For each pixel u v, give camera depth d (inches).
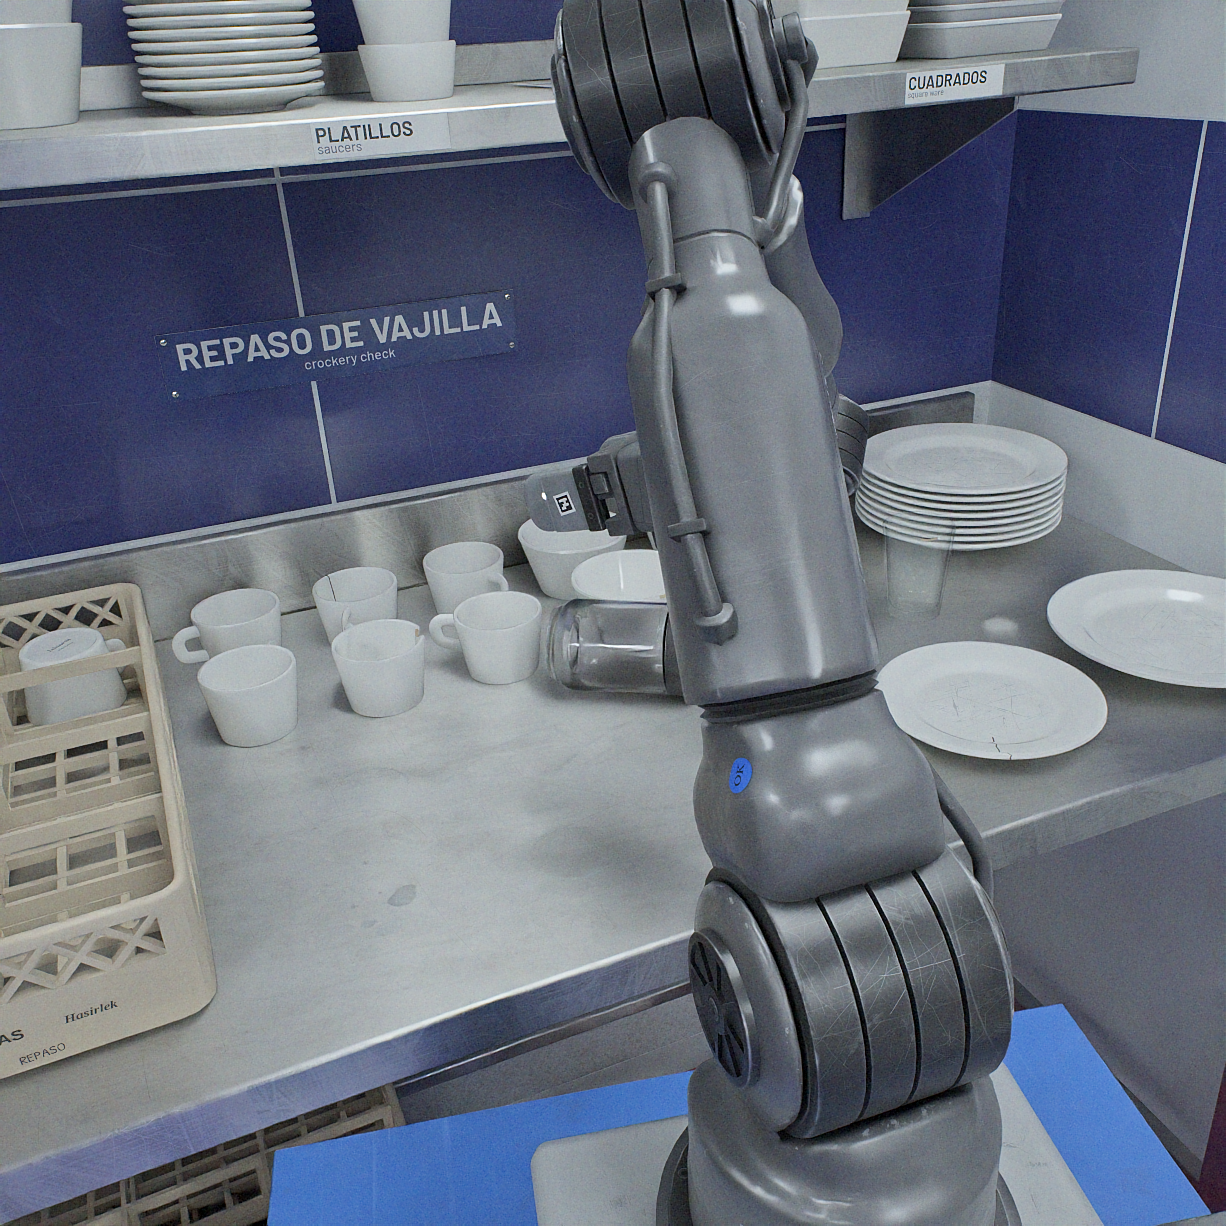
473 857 34.84
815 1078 13.06
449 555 49.68
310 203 45.15
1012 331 58.87
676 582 14.23
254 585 49.01
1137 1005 61.25
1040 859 66.02
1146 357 51.46
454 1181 26.66
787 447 13.85
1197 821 54.58
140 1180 47.65
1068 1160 26.40
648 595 47.89
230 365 46.20
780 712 13.86
